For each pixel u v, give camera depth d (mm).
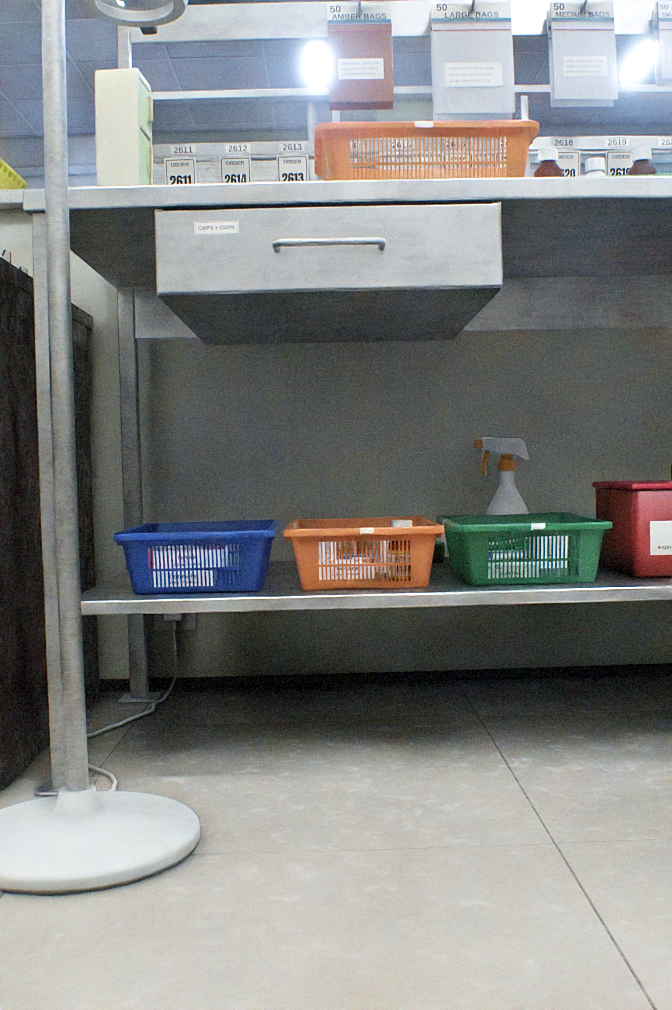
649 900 974
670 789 1308
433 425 2002
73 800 1133
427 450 2004
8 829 1128
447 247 1338
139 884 1047
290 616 2014
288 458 2001
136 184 1453
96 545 2003
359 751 1533
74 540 1136
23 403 1519
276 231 1334
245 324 1630
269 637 2015
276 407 1997
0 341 1416
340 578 1540
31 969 864
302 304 1448
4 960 881
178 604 1378
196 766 1473
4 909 988
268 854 1125
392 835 1175
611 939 898
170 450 1997
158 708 1845
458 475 2007
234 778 1411
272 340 1840
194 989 827
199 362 1991
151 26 1658
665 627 2024
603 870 1052
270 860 1107
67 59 6170
